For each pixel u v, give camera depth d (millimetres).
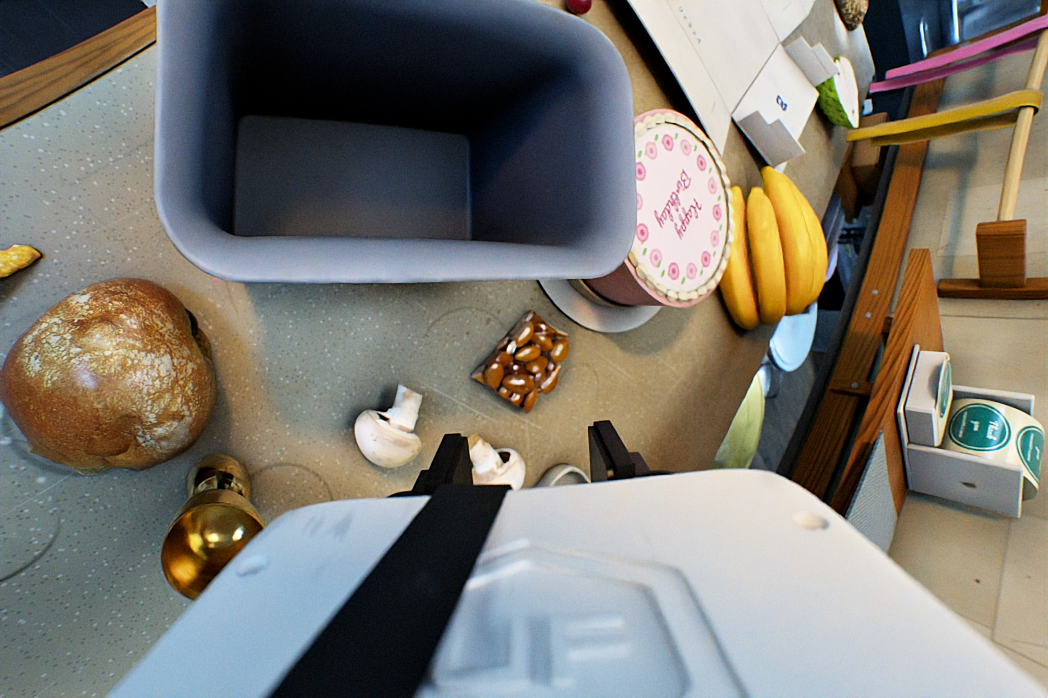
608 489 79
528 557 60
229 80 192
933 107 677
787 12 596
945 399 302
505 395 359
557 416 402
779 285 476
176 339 203
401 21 187
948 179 577
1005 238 381
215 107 159
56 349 167
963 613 296
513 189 295
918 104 707
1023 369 373
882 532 315
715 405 536
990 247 396
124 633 223
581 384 415
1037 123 543
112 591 219
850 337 520
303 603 51
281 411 277
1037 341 380
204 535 205
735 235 486
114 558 220
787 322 1011
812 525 62
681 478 80
